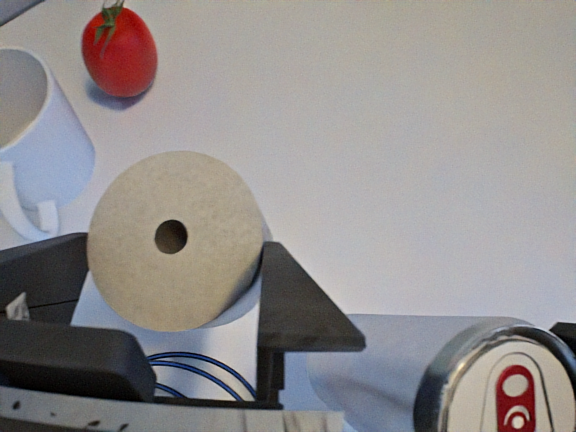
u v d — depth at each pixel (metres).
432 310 0.309
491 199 0.351
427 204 0.339
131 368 0.061
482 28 0.424
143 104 0.329
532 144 0.380
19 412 0.055
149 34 0.283
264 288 0.094
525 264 0.335
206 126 0.331
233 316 0.173
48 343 0.058
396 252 0.320
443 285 0.317
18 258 0.107
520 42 0.428
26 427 0.053
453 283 0.319
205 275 0.148
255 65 0.358
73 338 0.059
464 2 0.435
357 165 0.340
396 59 0.386
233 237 0.151
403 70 0.383
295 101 0.352
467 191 0.349
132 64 0.278
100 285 0.150
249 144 0.332
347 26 0.391
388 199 0.335
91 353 0.058
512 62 0.414
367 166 0.342
